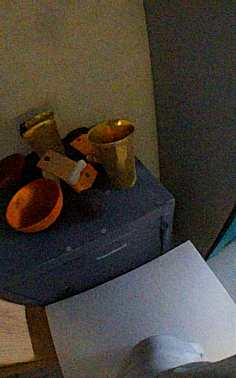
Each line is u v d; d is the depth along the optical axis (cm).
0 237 31.8
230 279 79.2
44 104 45.5
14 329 30.8
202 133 46.2
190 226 81.2
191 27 29.5
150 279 37.1
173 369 7.9
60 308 35.0
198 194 62.8
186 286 34.4
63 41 37.0
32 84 41.0
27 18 29.3
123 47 44.3
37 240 30.1
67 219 32.3
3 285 26.1
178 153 63.6
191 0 24.7
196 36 30.0
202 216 66.5
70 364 26.0
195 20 27.4
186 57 36.4
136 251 39.4
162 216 33.5
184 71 39.8
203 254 79.4
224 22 22.5
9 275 25.7
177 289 34.3
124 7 36.0
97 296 36.2
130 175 32.8
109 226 29.8
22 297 32.2
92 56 42.9
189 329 28.1
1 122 43.3
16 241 30.6
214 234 62.8
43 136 32.9
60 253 27.7
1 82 36.6
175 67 41.9
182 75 41.3
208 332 26.8
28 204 33.9
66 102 48.9
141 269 39.1
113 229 29.3
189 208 74.6
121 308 33.6
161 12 33.4
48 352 35.7
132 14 38.1
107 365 25.5
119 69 48.7
